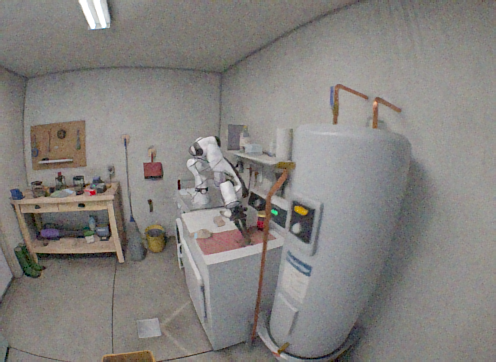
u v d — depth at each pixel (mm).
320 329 655
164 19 1159
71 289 1359
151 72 2297
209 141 1383
